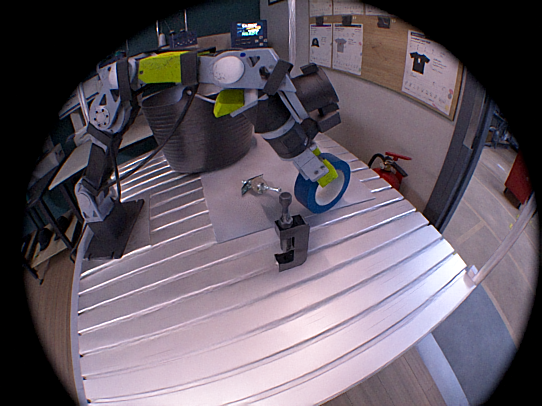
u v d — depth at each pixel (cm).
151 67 18.3
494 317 103.3
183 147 49.4
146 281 38.2
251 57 19.8
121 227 43.9
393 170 87.4
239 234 44.3
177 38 79.3
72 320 31.6
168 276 38.9
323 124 31.3
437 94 48.6
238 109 24.5
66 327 103.3
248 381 28.0
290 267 39.5
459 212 169.6
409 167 78.1
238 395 26.7
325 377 28.2
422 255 40.8
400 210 49.0
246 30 83.7
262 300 37.5
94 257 39.3
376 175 57.7
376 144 90.6
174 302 36.4
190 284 38.0
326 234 44.5
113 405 22.6
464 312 110.4
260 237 44.3
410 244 42.6
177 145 48.9
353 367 28.8
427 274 39.3
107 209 39.4
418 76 51.1
